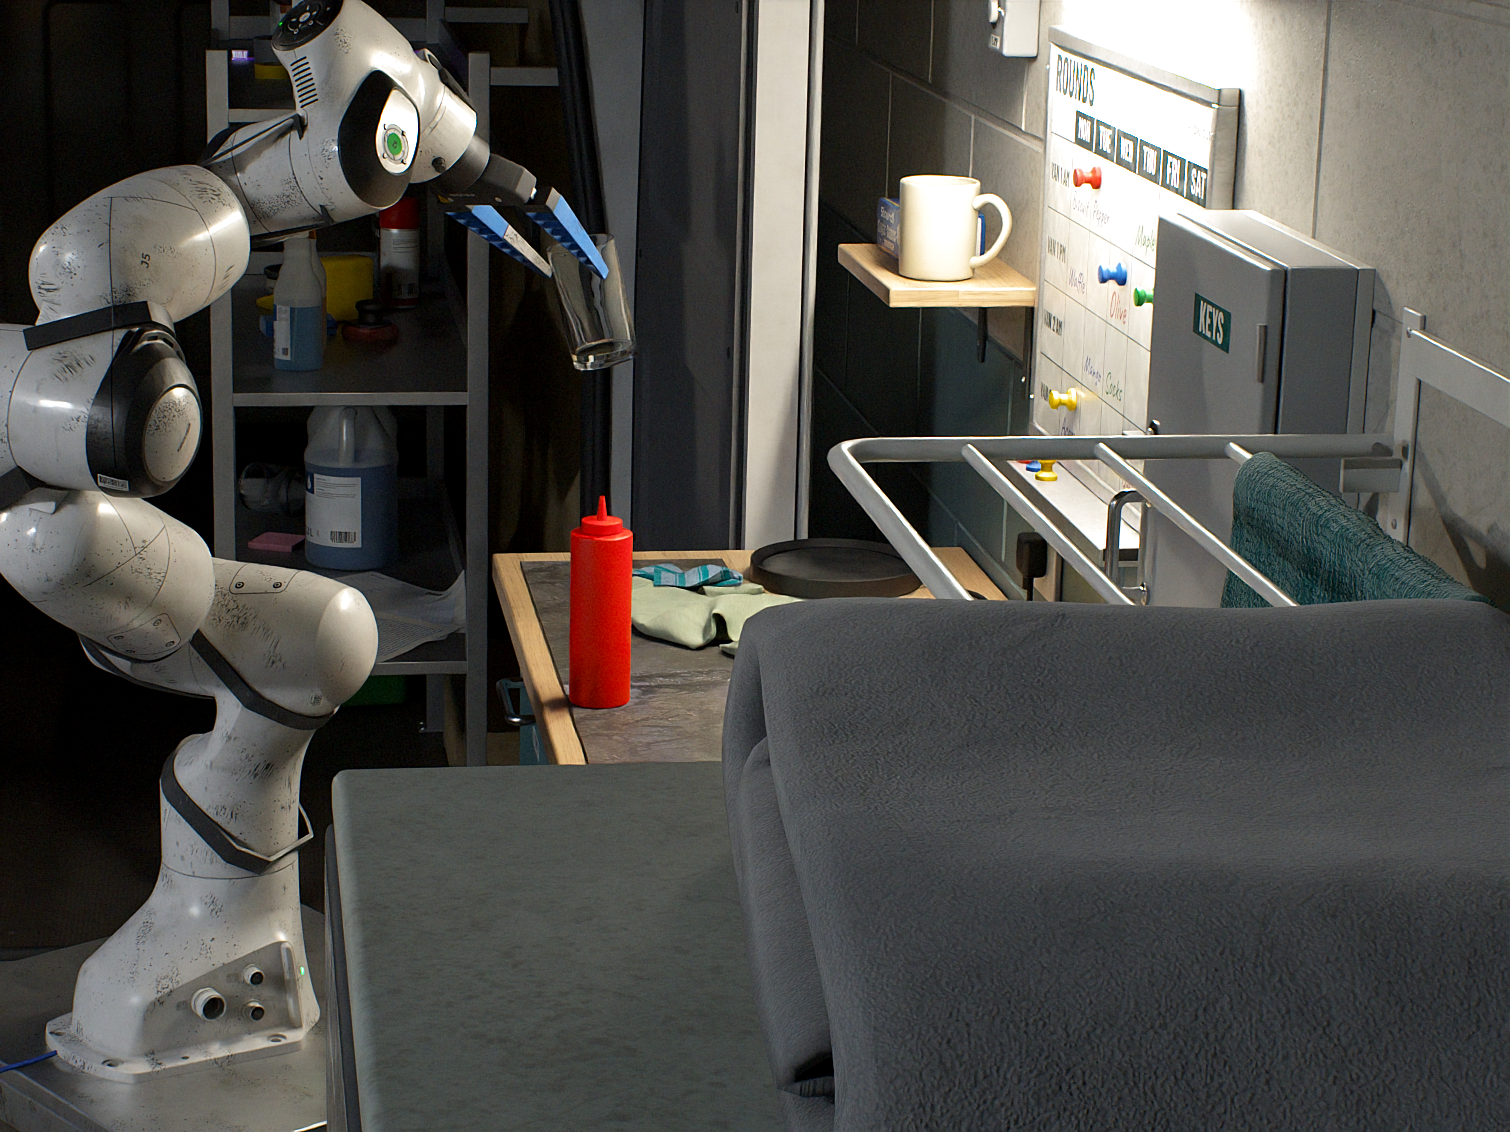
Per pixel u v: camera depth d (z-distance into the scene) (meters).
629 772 1.287
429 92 2.614
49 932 4.706
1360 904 0.921
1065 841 0.968
